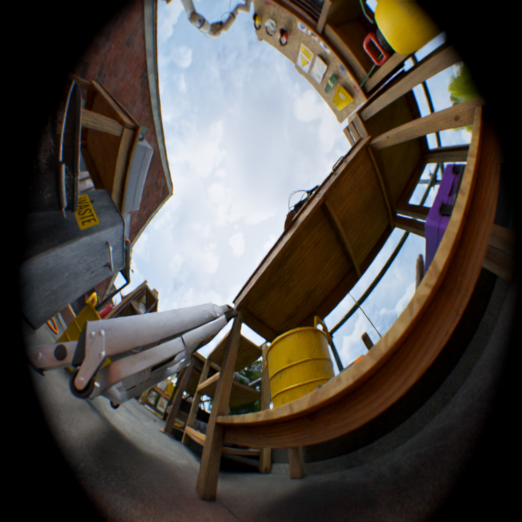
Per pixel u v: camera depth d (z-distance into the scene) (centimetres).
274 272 73.8
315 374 27.9
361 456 14.7
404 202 42.7
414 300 6.9
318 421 11.7
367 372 8.9
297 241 66.8
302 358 32.4
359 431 22.7
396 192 46.0
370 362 9.0
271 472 29.2
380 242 57.7
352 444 21.1
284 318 88.1
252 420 16.5
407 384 5.2
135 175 31.3
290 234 56.6
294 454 29.2
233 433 20.4
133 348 12.2
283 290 78.7
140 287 138.2
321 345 36.1
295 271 73.8
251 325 77.3
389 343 8.0
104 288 125.8
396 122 25.9
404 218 40.2
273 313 86.0
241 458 45.7
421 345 5.5
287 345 37.8
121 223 21.5
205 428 46.9
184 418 60.4
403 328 7.1
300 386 26.4
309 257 70.5
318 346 35.3
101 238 13.6
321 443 30.4
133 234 200.8
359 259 59.7
